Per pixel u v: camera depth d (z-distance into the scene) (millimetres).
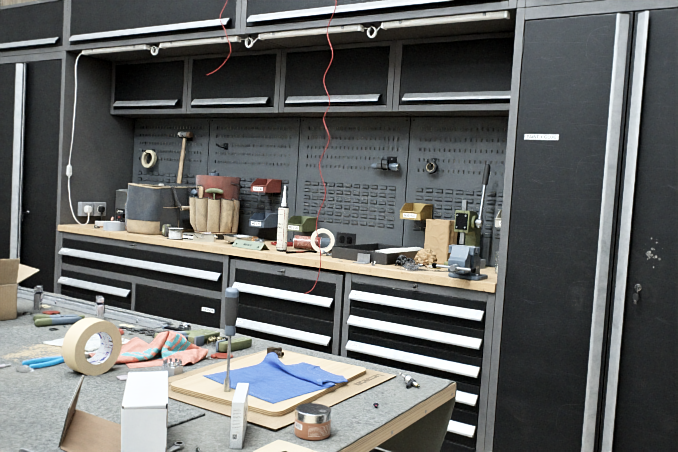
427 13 2616
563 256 2348
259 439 1236
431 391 1595
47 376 1517
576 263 2325
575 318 2329
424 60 2982
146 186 3582
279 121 3673
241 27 3132
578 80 2312
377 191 3345
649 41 2188
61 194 3905
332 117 3484
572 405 2339
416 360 2640
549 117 2367
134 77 4020
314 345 2935
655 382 2194
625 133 2233
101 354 1602
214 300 3254
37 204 4026
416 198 3222
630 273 2231
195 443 1200
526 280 2421
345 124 3441
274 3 3026
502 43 2788
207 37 3257
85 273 3787
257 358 1736
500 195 2996
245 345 1889
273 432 1275
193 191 3568
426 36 2964
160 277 3457
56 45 3901
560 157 2349
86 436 1116
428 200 3193
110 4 3637
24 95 4036
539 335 2398
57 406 1329
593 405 2286
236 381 1520
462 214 2870
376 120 3342
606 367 2276
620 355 2252
